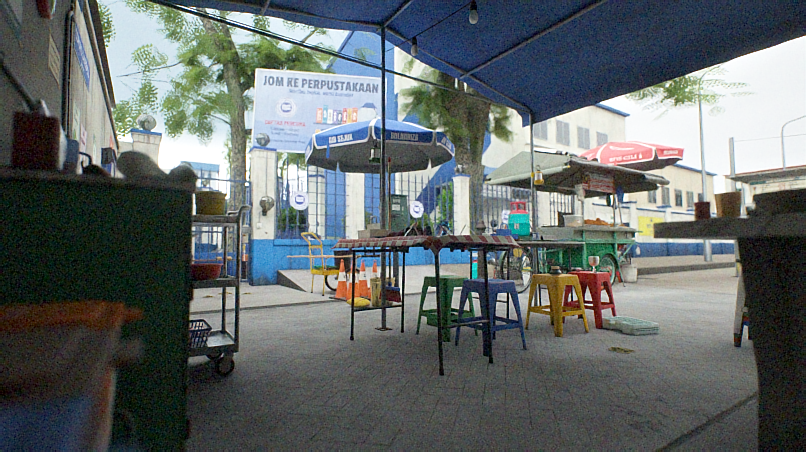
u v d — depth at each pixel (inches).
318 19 124.21
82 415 10.43
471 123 539.66
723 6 107.71
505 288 102.02
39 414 10.41
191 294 39.97
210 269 85.16
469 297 119.52
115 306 30.24
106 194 36.09
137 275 37.08
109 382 25.08
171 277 38.61
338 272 227.51
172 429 38.02
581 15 118.93
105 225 35.92
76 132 98.97
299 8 117.14
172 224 38.89
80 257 34.82
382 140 132.63
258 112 380.22
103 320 24.23
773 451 42.29
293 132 381.94
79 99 102.33
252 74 457.19
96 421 17.64
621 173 294.83
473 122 536.91
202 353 79.90
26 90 54.03
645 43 126.34
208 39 402.42
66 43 81.88
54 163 36.55
